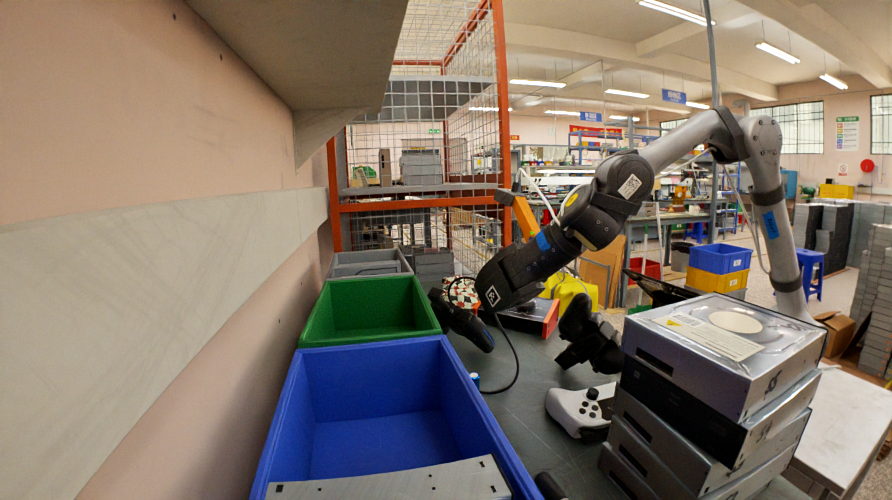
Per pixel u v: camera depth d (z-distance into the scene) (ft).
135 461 0.580
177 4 0.852
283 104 2.459
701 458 0.690
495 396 1.725
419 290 2.267
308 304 3.098
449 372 1.397
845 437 0.871
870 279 4.286
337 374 1.496
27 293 0.291
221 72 1.268
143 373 0.521
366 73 1.972
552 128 33.101
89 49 0.513
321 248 4.306
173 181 0.919
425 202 4.093
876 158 11.868
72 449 0.314
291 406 1.122
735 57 14.819
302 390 1.342
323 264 4.383
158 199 0.834
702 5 10.335
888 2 5.484
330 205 3.909
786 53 10.187
